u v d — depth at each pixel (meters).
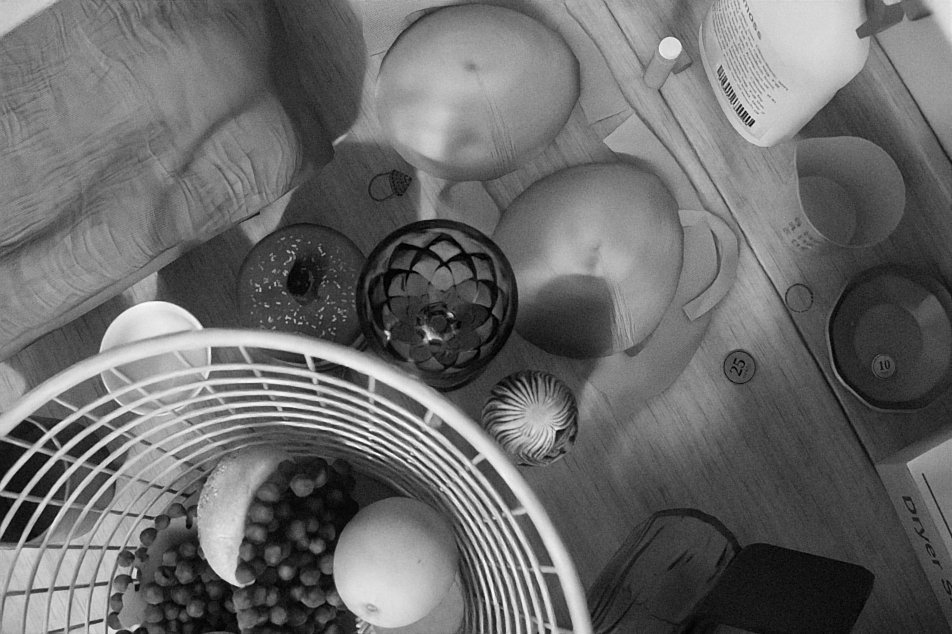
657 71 0.751
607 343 0.748
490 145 0.753
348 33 0.794
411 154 0.770
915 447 0.731
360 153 0.782
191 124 0.684
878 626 0.737
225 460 0.596
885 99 0.720
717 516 0.748
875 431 0.755
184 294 0.769
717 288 0.755
